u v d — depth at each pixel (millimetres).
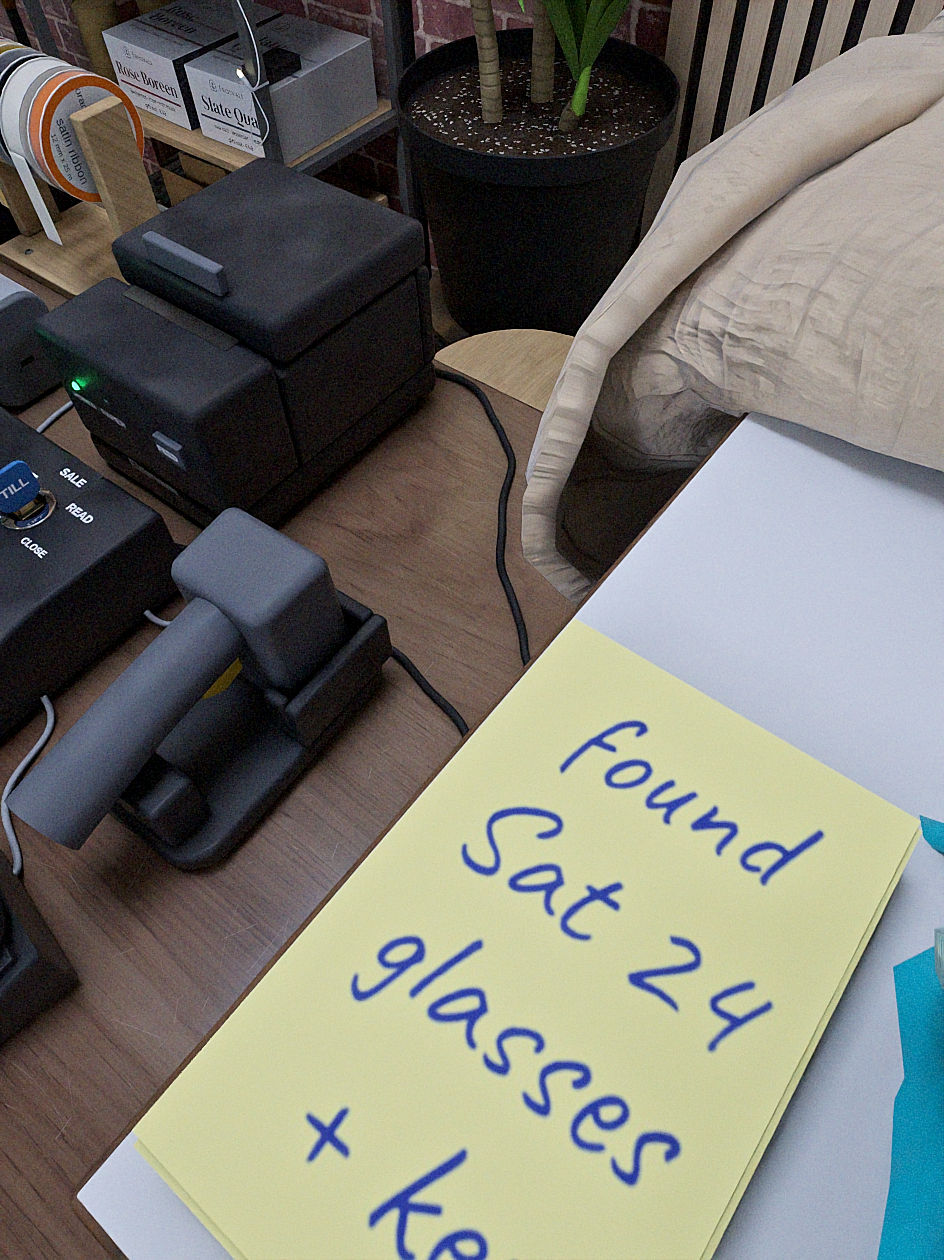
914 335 163
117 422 501
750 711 150
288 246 490
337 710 436
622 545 285
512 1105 104
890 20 969
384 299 510
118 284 503
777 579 167
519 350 919
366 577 514
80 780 351
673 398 214
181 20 1478
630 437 239
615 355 224
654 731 133
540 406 867
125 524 458
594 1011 110
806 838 122
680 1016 109
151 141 1851
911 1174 110
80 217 739
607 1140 102
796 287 175
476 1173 100
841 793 126
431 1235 97
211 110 1410
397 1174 100
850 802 125
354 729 455
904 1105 115
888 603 163
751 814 125
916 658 156
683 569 169
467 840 123
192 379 451
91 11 1466
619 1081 105
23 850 420
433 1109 104
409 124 1044
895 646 157
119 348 468
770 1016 109
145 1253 108
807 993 110
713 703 136
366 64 1437
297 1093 105
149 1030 372
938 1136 112
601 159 1001
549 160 988
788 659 156
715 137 1193
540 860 121
